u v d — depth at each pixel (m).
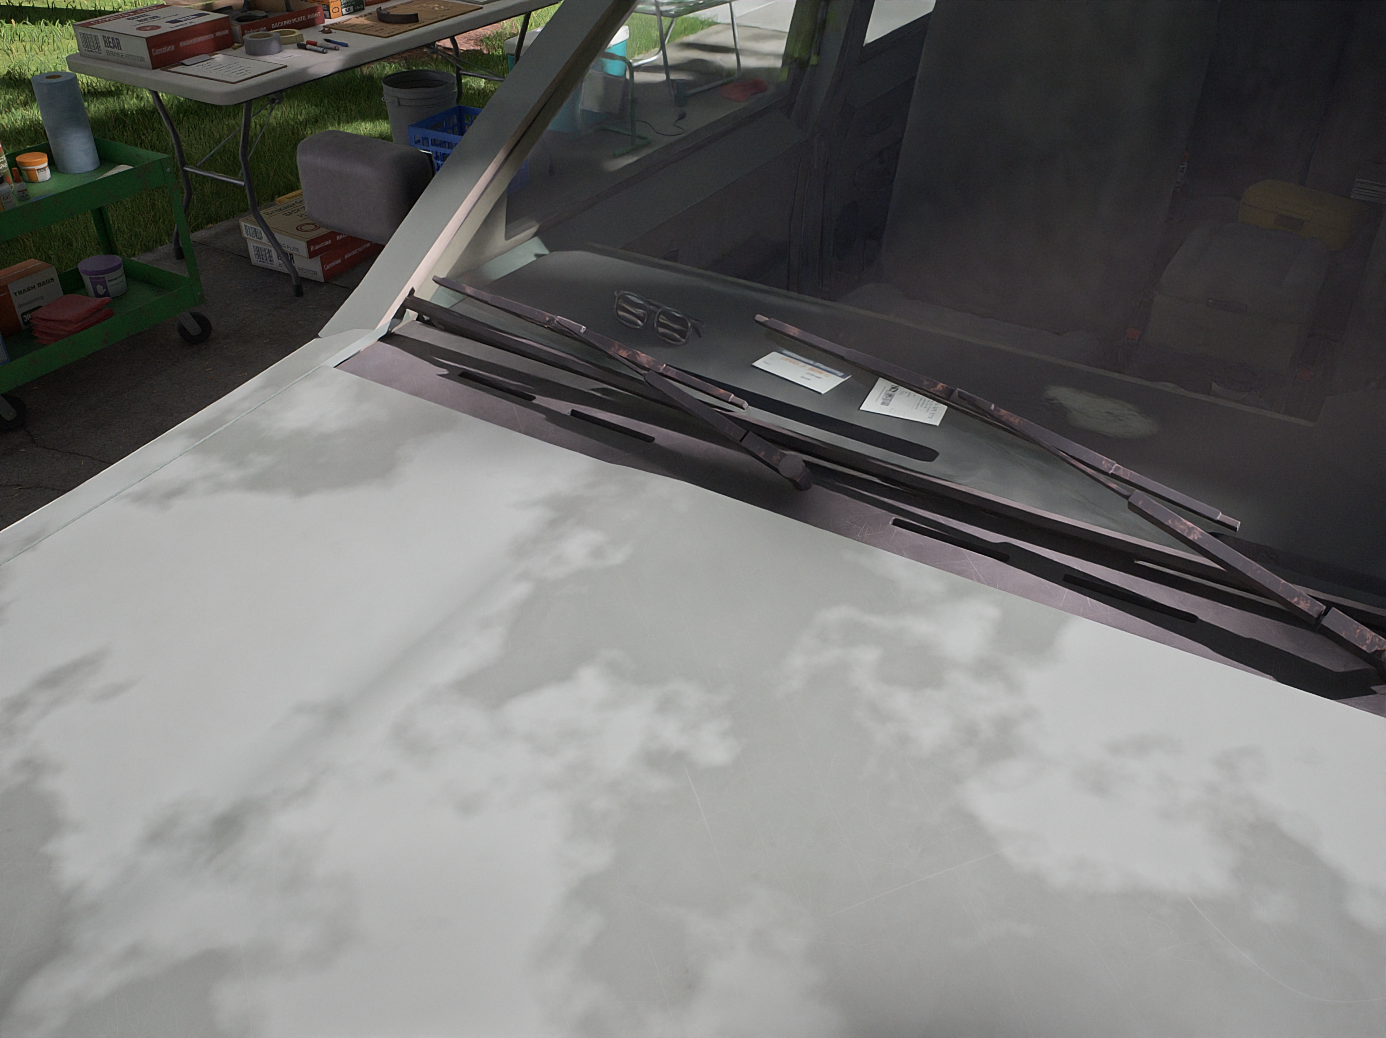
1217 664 0.939
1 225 3.227
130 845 0.835
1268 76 2.567
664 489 1.139
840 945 0.744
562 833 0.816
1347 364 1.995
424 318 1.533
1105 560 1.092
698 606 1.001
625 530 1.090
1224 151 2.637
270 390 1.381
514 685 0.933
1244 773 0.852
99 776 0.893
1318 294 2.070
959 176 2.231
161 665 0.994
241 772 0.885
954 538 1.124
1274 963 0.735
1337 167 2.535
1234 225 2.079
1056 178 2.150
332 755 0.883
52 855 0.833
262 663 0.986
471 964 0.737
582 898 0.774
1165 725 0.888
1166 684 0.921
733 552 1.058
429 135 4.838
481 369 1.411
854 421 1.298
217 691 0.962
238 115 5.895
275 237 4.155
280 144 5.541
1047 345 2.098
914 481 1.163
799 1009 0.710
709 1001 0.715
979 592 1.008
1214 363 1.969
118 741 0.923
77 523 1.199
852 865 0.791
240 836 0.825
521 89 1.530
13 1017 0.723
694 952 0.741
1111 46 2.065
